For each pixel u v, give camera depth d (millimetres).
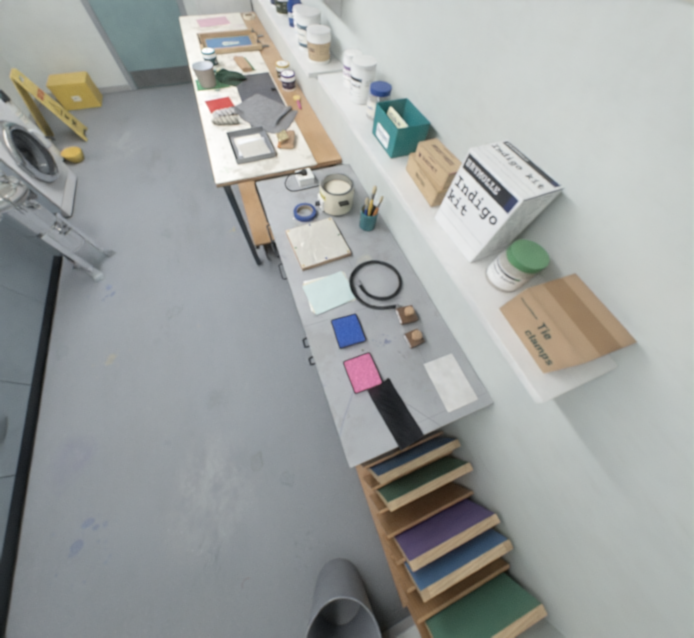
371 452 813
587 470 641
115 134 3001
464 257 619
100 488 1448
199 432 1598
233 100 1851
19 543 1328
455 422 1220
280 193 1356
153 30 3104
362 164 1344
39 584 1262
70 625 1204
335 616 1249
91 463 1501
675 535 503
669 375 441
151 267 2156
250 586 1288
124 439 1565
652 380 465
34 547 1324
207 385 1731
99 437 1564
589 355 419
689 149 352
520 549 1022
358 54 906
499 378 843
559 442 695
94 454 1523
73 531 1359
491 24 544
